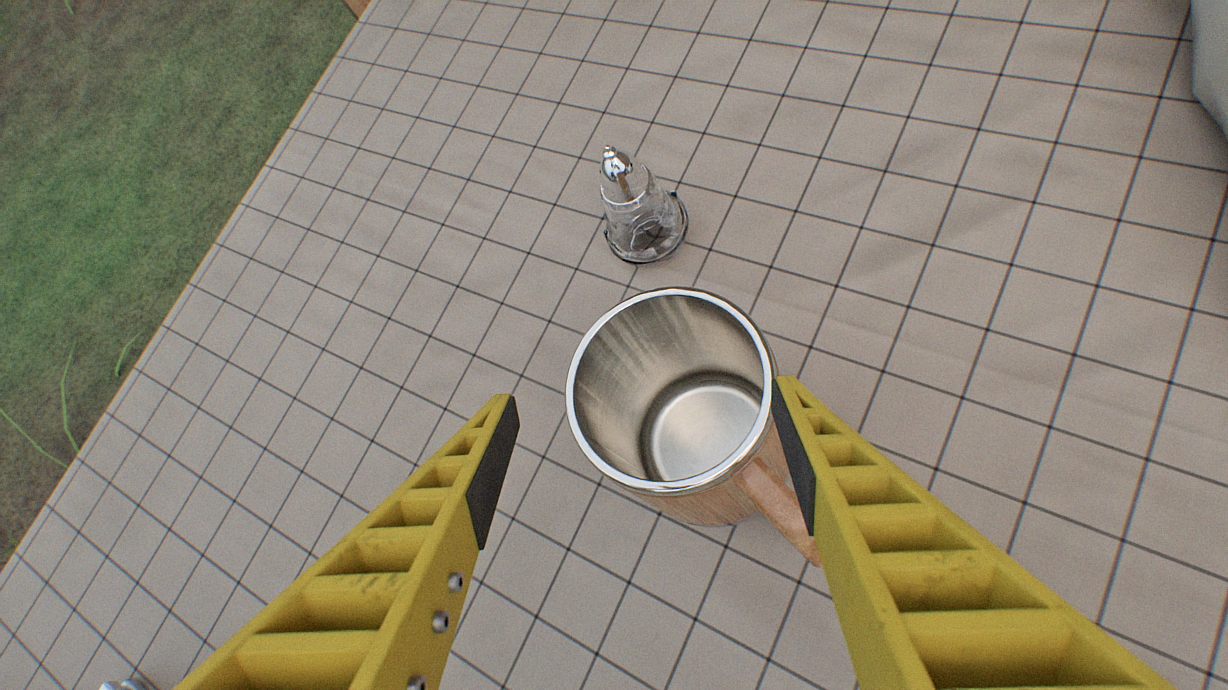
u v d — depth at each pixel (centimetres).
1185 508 26.2
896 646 7.5
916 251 33.2
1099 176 31.7
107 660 39.6
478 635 33.2
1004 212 32.5
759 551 30.5
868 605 8.3
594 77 43.9
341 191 47.6
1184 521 26.1
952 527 9.4
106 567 42.1
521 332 38.7
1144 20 33.7
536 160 43.0
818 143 37.0
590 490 34.0
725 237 36.8
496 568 34.1
